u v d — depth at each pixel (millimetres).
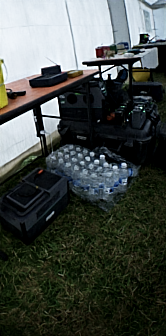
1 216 977
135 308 422
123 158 1242
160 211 788
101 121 1388
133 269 576
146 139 1069
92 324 430
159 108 1983
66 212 1024
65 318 485
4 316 544
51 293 602
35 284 660
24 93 865
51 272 689
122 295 493
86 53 2203
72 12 1958
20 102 749
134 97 1910
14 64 1473
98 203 1013
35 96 791
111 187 960
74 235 858
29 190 975
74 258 733
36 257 794
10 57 1440
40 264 752
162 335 278
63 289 605
